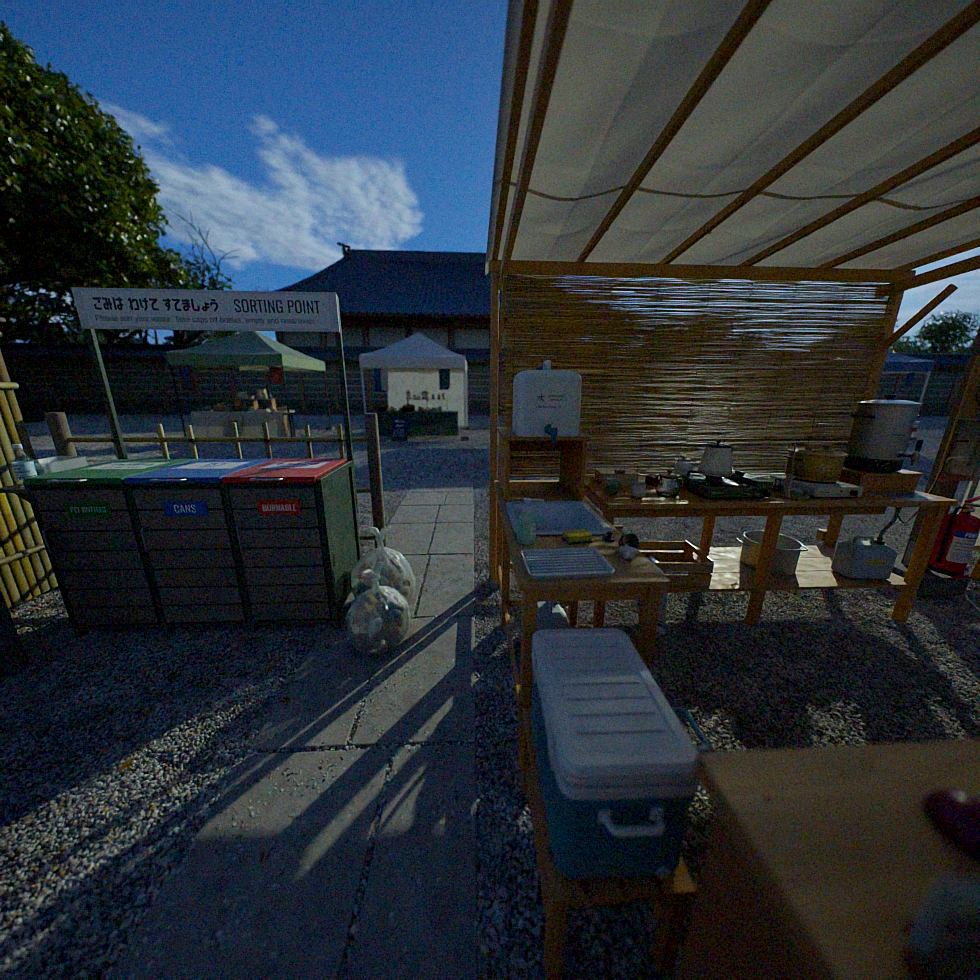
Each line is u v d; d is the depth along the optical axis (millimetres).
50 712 1405
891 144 1112
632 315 1979
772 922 321
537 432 1651
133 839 1011
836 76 884
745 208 1477
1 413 1971
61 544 1692
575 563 1125
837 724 1382
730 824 360
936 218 1526
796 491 1775
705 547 2326
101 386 1952
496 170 1246
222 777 1173
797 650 1764
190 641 1800
